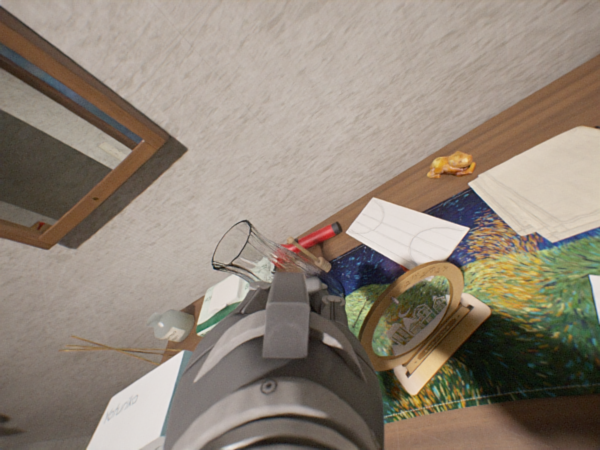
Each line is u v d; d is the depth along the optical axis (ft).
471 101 1.280
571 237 0.853
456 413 0.783
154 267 1.866
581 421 0.672
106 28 0.951
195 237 1.705
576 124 1.058
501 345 0.799
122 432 1.299
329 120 1.248
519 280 0.859
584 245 0.827
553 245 0.864
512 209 0.987
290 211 1.644
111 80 1.050
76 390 3.118
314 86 1.134
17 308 1.968
